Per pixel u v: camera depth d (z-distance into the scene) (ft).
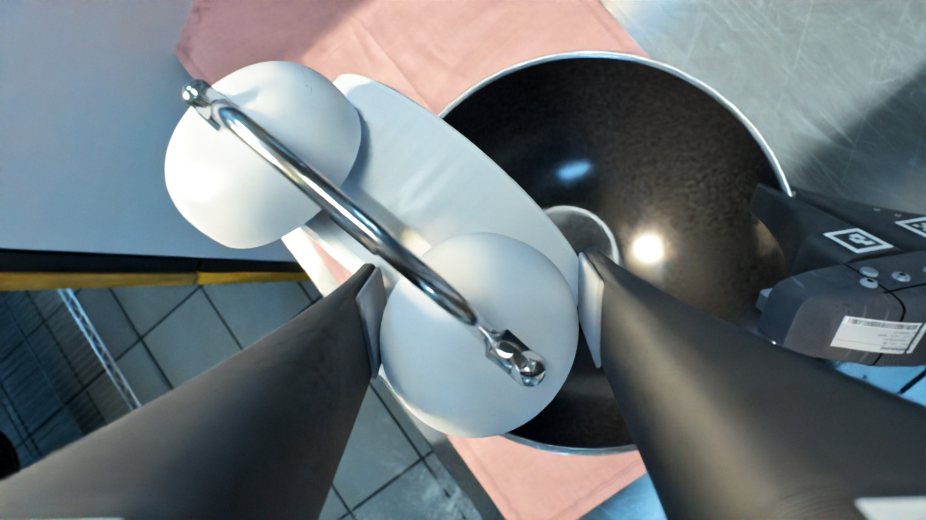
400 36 1.398
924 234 0.657
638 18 1.269
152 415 0.174
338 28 1.483
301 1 1.642
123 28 1.374
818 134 1.175
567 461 1.266
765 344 0.181
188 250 1.999
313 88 0.309
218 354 4.818
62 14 1.218
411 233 0.345
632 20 1.272
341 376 0.247
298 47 1.540
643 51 1.261
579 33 1.295
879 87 1.152
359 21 1.425
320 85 0.315
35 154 1.297
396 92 0.370
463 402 0.285
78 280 1.579
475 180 0.350
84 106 1.364
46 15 1.187
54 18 1.206
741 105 1.212
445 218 0.345
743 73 1.213
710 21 1.233
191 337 4.886
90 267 1.621
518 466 1.291
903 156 1.137
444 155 0.349
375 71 1.411
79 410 5.133
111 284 1.708
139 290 5.030
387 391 4.449
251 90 0.304
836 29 1.174
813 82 1.180
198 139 0.300
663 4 1.257
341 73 1.430
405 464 4.392
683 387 0.170
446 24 1.372
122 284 1.754
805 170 1.178
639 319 0.218
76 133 1.374
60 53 1.251
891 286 0.549
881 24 1.155
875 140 1.150
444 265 0.289
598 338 0.287
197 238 2.019
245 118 0.214
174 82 1.603
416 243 0.351
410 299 0.287
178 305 4.935
